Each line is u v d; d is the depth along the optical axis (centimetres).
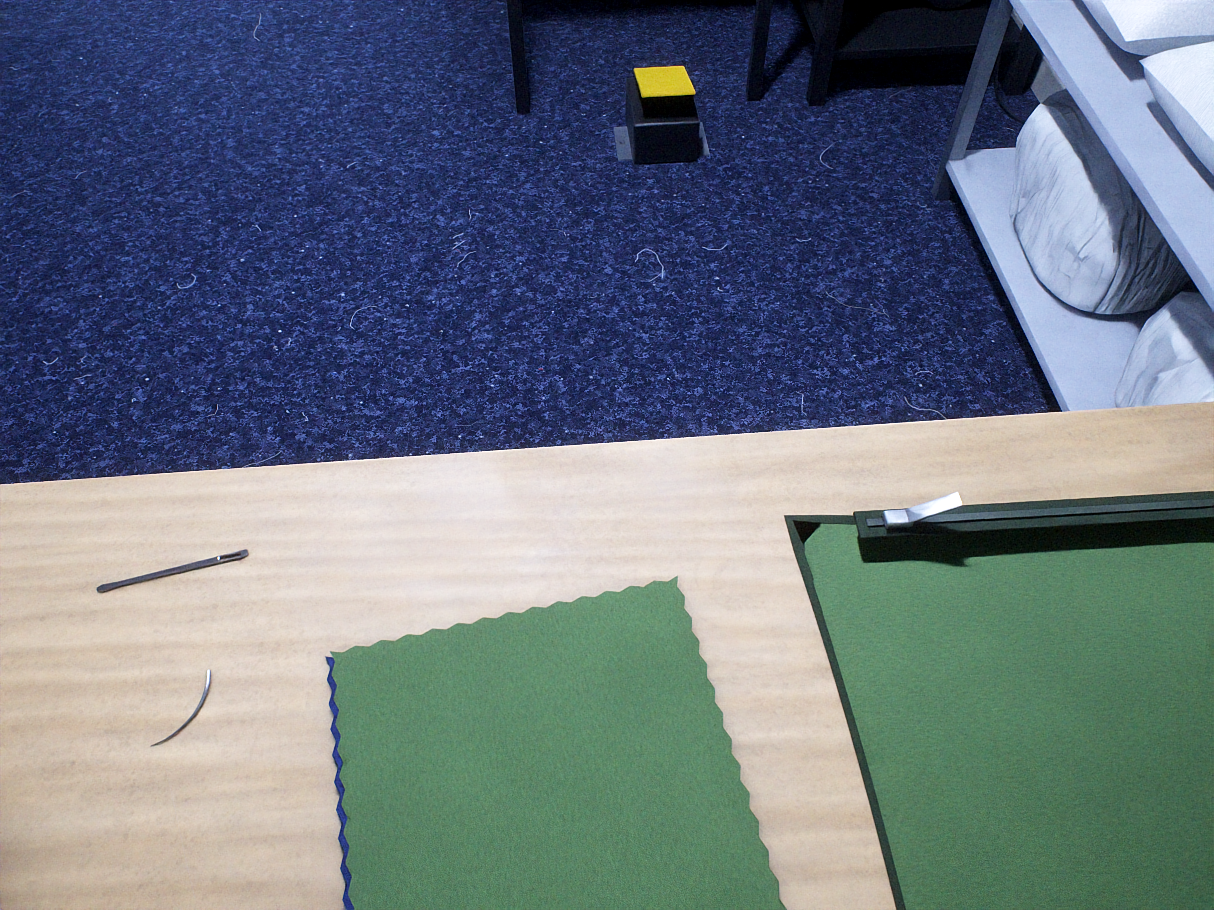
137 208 201.0
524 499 51.1
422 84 228.0
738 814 40.7
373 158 210.7
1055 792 40.7
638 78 202.6
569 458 52.7
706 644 45.9
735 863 39.5
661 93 195.2
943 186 197.4
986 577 47.7
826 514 50.3
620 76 229.3
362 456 161.1
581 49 236.7
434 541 49.5
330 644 46.1
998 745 42.0
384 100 224.1
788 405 167.0
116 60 235.4
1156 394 138.2
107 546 49.5
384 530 50.0
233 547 49.4
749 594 47.5
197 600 47.6
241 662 45.5
